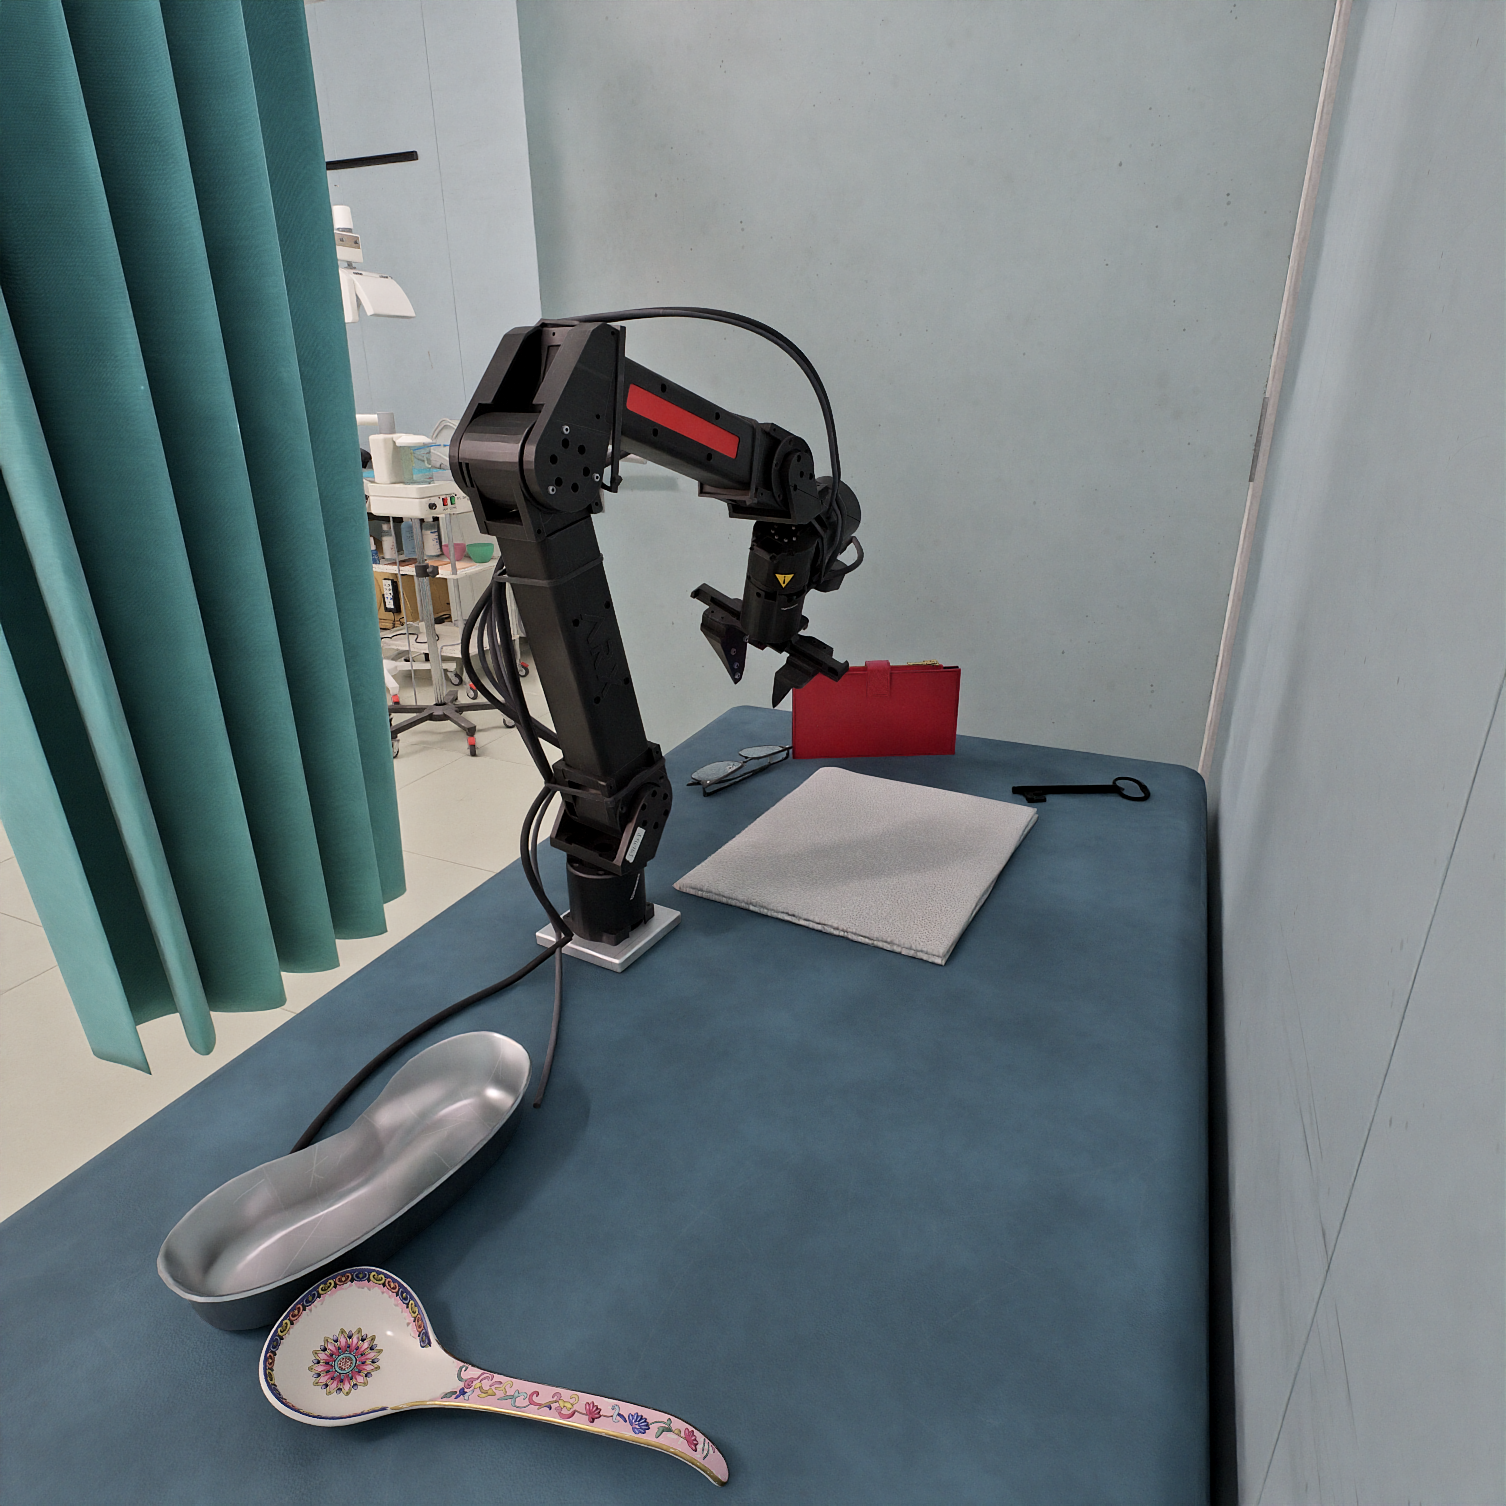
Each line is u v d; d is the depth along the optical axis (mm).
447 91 4121
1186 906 809
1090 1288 468
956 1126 570
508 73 3984
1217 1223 593
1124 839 920
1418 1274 244
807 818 947
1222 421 1182
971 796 989
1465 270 354
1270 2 1029
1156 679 1316
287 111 1200
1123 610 1298
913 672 1087
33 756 1043
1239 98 1066
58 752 1139
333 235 1258
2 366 914
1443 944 264
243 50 1081
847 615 1421
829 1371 430
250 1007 1312
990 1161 544
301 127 1207
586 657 647
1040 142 1138
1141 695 1330
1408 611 359
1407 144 520
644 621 1529
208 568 1186
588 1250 490
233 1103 591
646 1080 609
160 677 1141
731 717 1256
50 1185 1421
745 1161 545
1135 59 1083
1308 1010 425
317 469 1334
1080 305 1185
